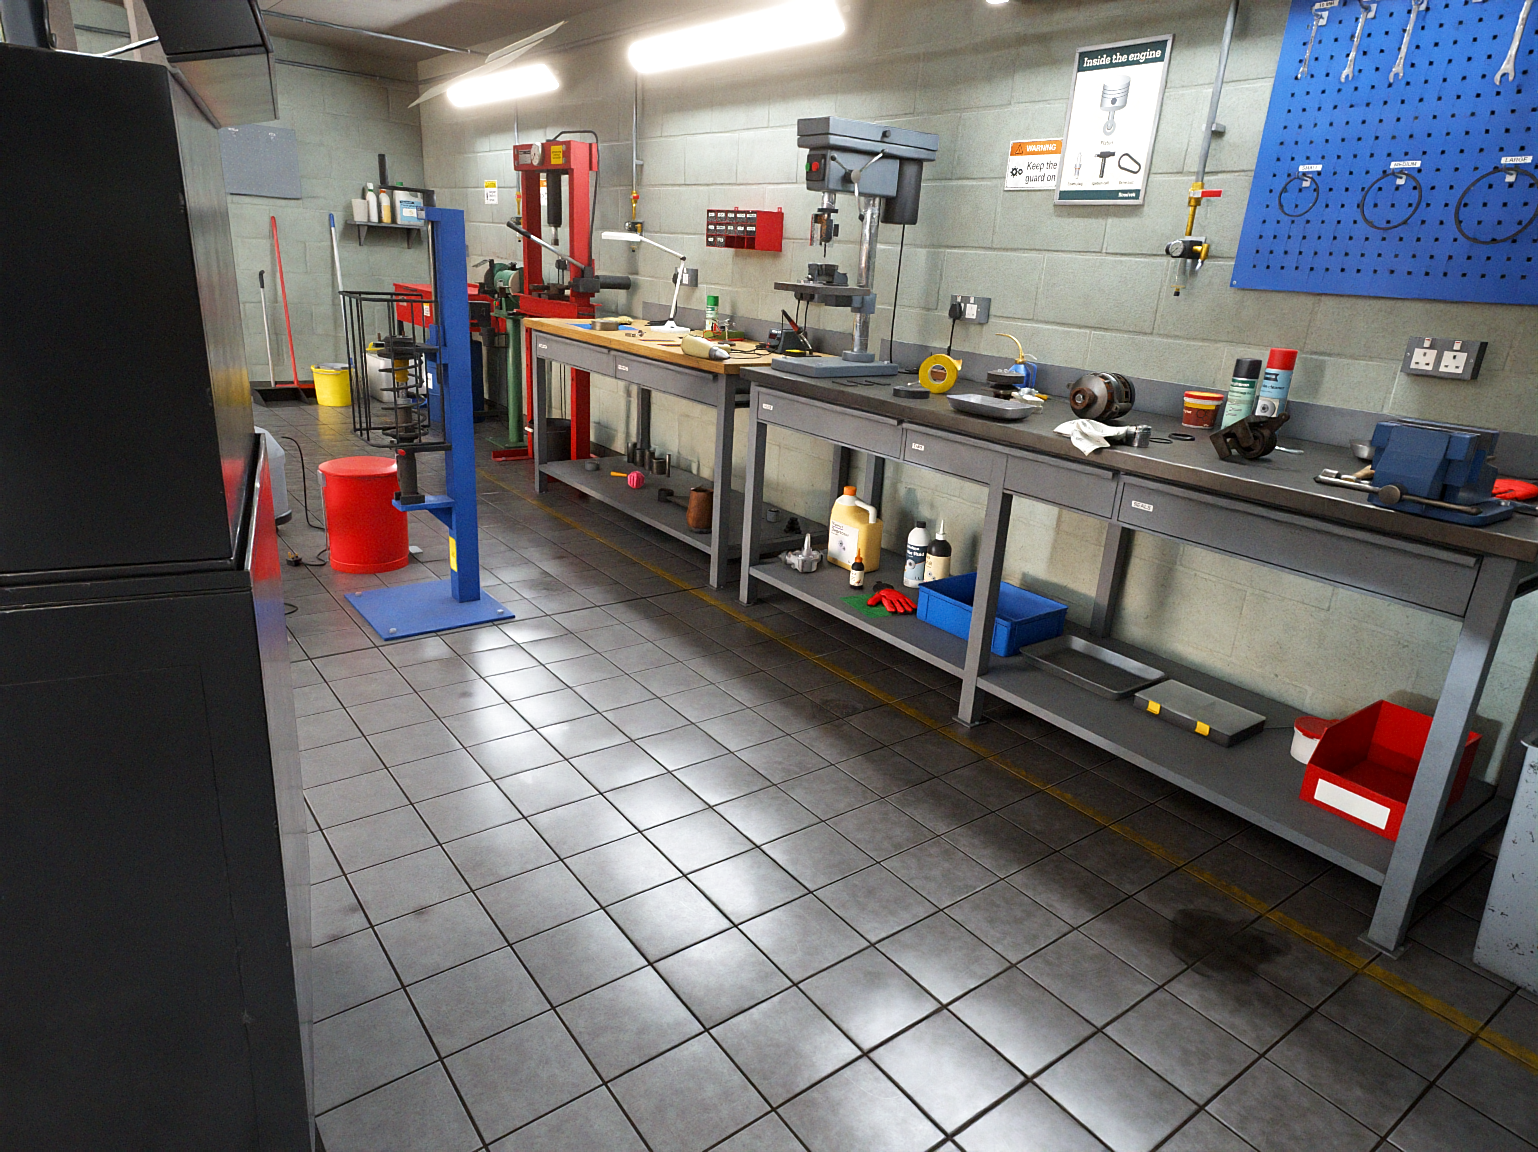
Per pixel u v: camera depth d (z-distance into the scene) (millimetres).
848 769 2579
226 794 981
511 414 6245
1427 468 1710
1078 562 3274
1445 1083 1706
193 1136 1082
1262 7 2579
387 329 7765
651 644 3298
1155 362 2951
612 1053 1636
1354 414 2521
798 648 3346
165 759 945
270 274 7173
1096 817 2434
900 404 2857
